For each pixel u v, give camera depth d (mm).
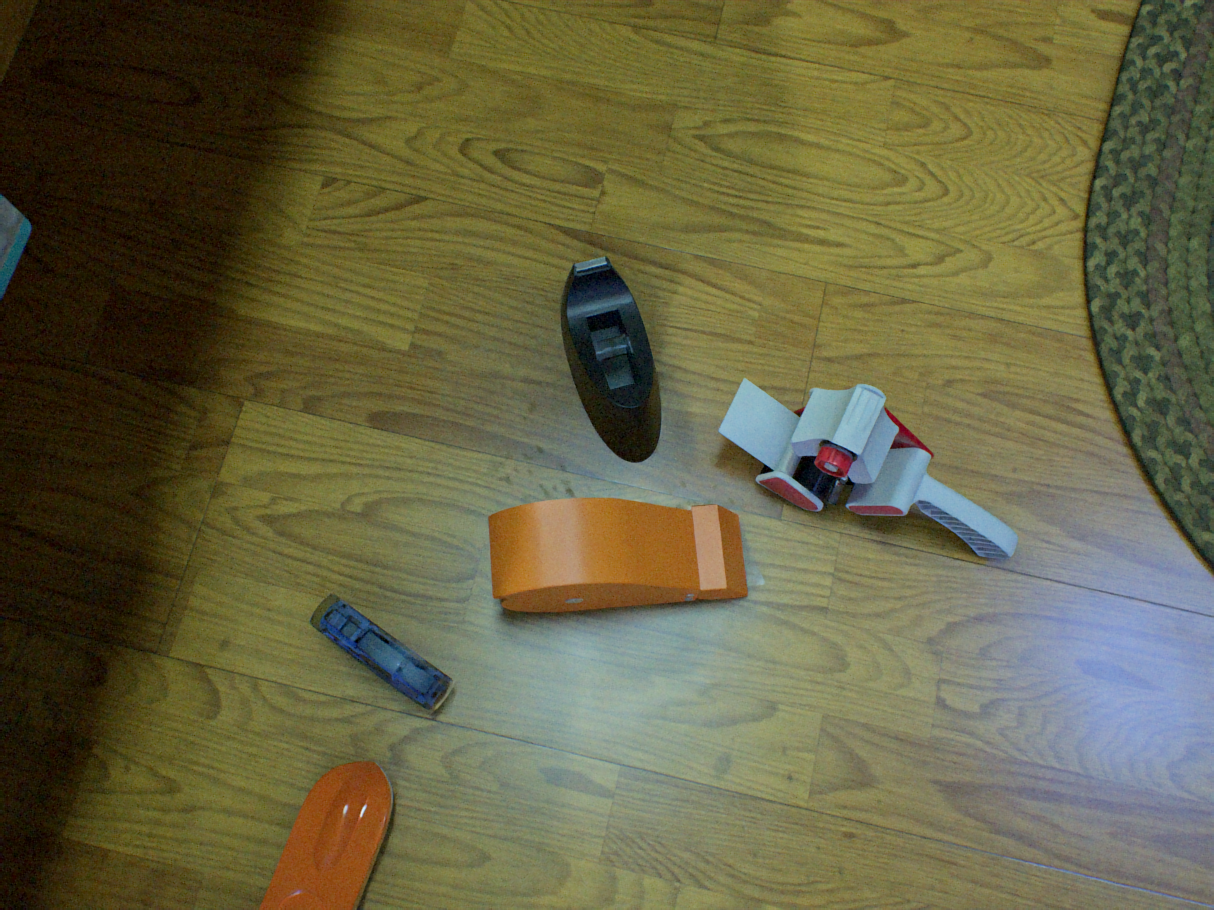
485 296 845
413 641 770
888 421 713
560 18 918
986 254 859
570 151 882
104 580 780
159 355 829
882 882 728
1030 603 781
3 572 781
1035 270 856
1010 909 724
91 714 754
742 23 918
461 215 865
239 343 832
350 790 705
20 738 749
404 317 840
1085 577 787
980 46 913
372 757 747
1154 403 816
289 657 766
